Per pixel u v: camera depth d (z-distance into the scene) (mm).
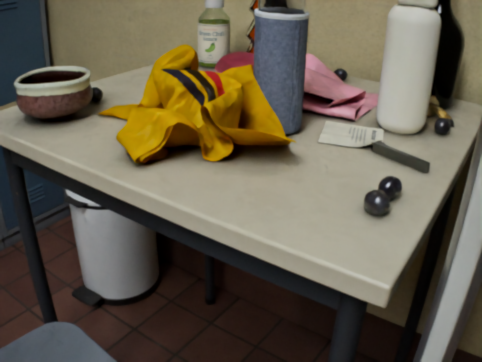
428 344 361
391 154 584
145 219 566
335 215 463
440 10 718
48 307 862
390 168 562
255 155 586
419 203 487
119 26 1326
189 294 1446
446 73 737
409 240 425
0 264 1529
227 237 449
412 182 530
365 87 878
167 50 1251
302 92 631
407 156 566
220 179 527
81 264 1377
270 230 437
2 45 1385
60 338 670
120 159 568
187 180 523
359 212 469
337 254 405
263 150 600
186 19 1176
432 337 356
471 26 797
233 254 501
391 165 570
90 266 1337
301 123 691
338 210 472
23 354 635
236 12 1083
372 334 1187
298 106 632
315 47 1001
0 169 1507
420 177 542
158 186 509
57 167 582
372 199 455
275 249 420
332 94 729
